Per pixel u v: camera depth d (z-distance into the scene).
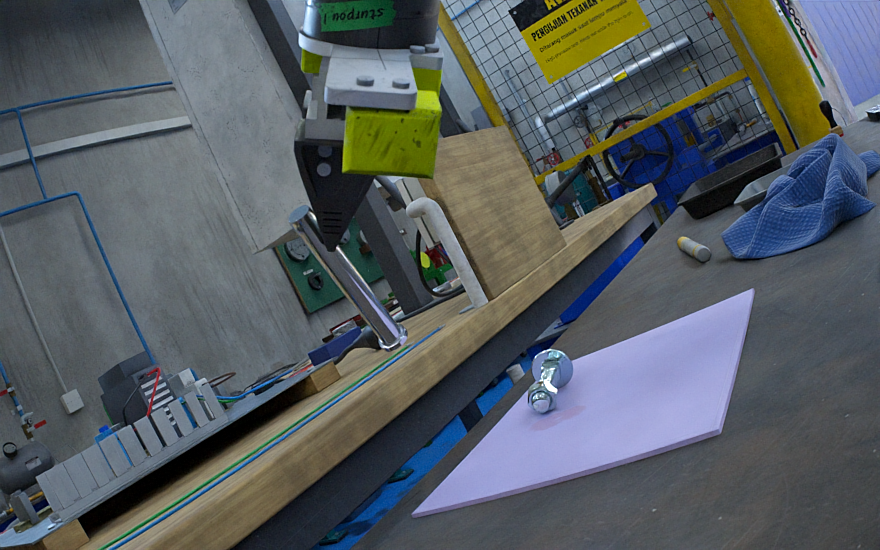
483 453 0.437
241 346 3.695
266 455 0.467
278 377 0.738
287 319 4.031
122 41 3.722
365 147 0.211
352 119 0.206
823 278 0.400
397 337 0.354
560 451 0.369
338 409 0.515
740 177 0.904
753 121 2.968
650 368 0.425
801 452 0.228
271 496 0.424
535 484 0.342
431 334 0.688
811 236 0.500
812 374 0.284
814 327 0.335
